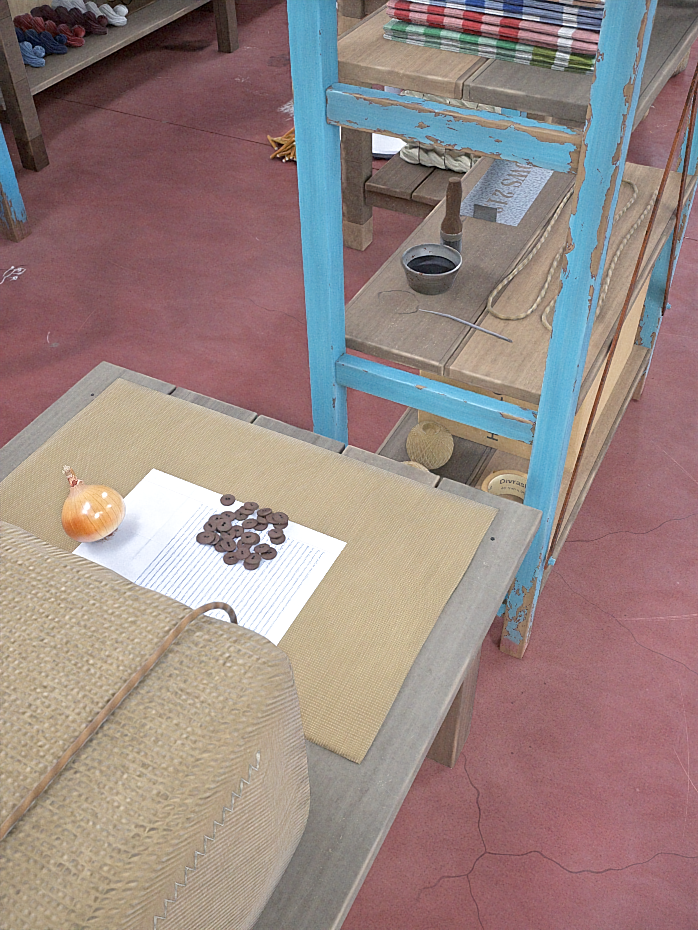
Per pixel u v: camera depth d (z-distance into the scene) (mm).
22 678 655
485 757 1378
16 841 570
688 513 1732
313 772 918
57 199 2671
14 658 668
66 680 655
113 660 666
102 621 694
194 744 617
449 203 1382
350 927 1206
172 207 2625
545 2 950
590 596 1594
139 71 3376
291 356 2106
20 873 557
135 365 2091
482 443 1668
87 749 614
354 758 926
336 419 1347
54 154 2886
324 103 1022
